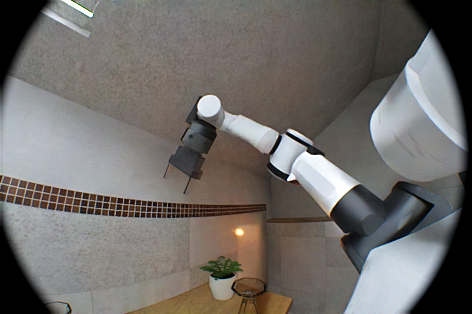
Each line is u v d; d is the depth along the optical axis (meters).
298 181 0.314
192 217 0.627
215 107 0.348
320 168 0.255
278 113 0.820
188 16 0.317
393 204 0.129
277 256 1.074
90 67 0.288
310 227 0.992
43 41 0.166
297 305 0.802
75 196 0.288
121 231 0.372
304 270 0.894
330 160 1.184
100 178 0.366
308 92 0.790
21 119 0.187
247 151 0.972
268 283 1.023
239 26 0.394
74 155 0.311
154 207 0.494
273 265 1.064
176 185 0.610
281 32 0.455
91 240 0.290
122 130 0.458
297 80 0.683
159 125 0.553
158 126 0.554
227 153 0.893
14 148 0.170
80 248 0.258
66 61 0.237
